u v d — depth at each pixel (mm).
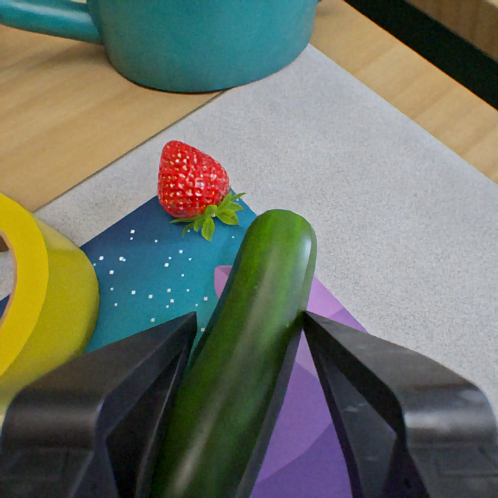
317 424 153
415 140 221
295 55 240
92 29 213
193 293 174
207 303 172
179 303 172
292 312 134
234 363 120
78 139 217
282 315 131
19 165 208
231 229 189
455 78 326
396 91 240
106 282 175
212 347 126
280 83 238
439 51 322
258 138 219
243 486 106
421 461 61
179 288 175
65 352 145
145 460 90
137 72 222
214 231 188
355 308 177
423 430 64
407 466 64
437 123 230
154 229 187
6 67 255
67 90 232
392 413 69
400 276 185
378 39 260
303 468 146
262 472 145
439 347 171
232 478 103
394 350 90
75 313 146
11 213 136
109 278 176
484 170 216
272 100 232
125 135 219
